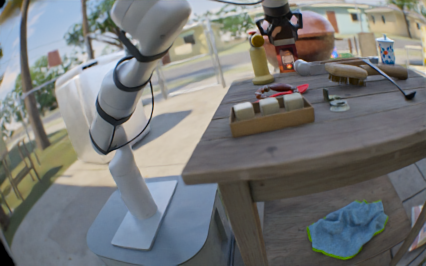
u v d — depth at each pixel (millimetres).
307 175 280
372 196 613
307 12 972
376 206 525
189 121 2504
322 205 685
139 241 546
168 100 3916
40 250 734
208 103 3024
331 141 239
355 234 500
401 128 206
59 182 1742
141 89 381
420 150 229
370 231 467
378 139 208
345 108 307
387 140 200
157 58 318
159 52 307
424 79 331
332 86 437
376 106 289
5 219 807
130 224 626
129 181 598
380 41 467
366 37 1210
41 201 1397
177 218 641
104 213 713
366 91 358
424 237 316
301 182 285
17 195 1459
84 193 1467
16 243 617
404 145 196
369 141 211
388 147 202
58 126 5676
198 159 283
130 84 347
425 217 267
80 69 1605
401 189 729
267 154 254
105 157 1848
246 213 309
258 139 294
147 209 643
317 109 340
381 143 202
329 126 274
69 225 1070
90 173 1806
